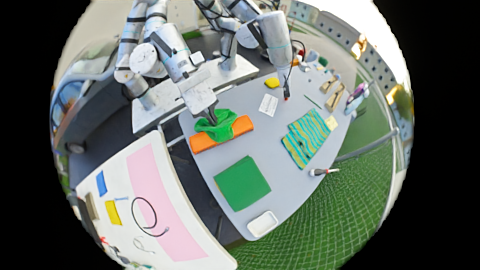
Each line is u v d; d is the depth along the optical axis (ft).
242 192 0.934
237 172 1.049
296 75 2.149
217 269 0.421
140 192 0.909
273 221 0.842
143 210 0.781
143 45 0.621
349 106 1.534
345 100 1.932
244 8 0.872
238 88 1.816
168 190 1.004
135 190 0.904
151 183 1.008
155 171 1.097
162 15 0.761
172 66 0.805
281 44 0.881
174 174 1.153
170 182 1.058
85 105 1.622
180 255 0.502
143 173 1.054
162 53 0.738
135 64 0.650
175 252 0.517
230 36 1.913
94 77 1.587
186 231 0.750
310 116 1.522
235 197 0.908
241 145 1.339
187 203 0.970
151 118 1.990
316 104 1.712
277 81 1.864
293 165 1.204
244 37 1.019
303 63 1.022
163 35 0.654
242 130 1.292
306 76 2.185
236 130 1.281
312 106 1.706
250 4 0.797
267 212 0.877
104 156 2.882
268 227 0.797
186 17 8.375
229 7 0.914
